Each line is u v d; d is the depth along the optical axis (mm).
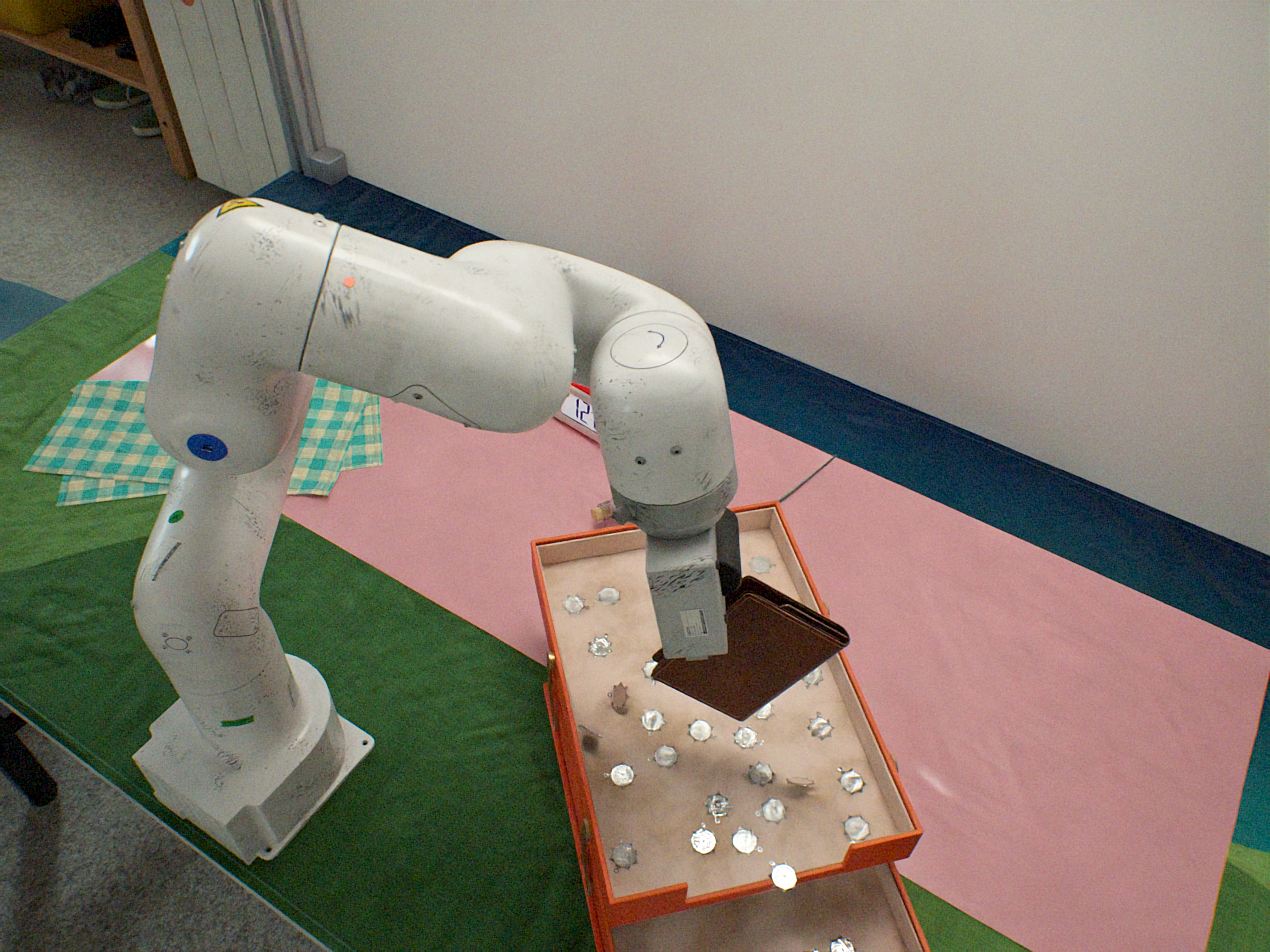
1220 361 986
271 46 1391
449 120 1348
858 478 1143
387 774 888
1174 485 1098
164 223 2639
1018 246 1026
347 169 1521
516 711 933
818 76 1029
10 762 1482
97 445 1137
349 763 888
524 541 1067
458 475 1126
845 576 1050
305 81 1435
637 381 543
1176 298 972
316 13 1359
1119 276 988
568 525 1083
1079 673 980
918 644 996
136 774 880
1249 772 916
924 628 1009
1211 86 847
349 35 1351
